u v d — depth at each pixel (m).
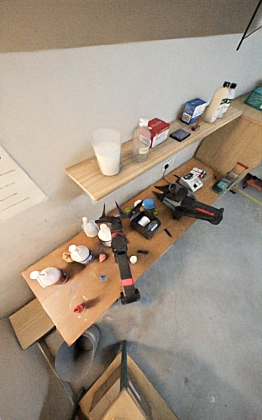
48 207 0.662
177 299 1.639
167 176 1.388
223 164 1.412
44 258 0.910
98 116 0.515
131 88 0.526
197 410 1.225
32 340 1.141
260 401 1.285
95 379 1.264
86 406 1.071
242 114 1.071
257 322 1.594
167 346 1.421
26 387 0.951
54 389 1.099
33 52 0.311
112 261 0.937
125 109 0.572
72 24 0.320
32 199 0.571
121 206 1.163
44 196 0.601
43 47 0.315
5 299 0.998
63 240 0.969
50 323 1.204
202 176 1.396
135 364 1.210
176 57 0.563
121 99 0.530
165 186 0.936
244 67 0.987
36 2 0.271
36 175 0.513
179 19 0.469
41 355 1.231
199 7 0.486
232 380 1.339
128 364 1.206
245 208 2.422
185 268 1.825
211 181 1.407
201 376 1.334
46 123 0.421
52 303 0.794
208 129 0.833
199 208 0.914
